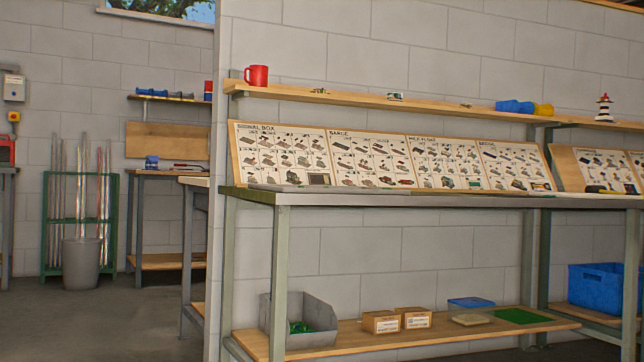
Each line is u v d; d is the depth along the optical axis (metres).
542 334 3.152
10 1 4.474
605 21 3.350
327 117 2.589
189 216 3.049
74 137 4.693
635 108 3.488
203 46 5.128
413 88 2.787
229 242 2.361
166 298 3.968
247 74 2.418
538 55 3.135
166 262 4.517
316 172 2.398
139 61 4.895
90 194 4.759
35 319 3.345
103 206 4.744
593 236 3.367
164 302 3.849
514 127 3.078
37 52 4.561
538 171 2.983
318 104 2.567
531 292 3.168
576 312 2.995
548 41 3.163
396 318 2.466
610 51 3.377
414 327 2.530
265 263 2.480
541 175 2.979
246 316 2.450
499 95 3.025
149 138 4.930
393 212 2.759
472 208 2.927
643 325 2.622
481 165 2.830
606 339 2.649
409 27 2.766
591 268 3.280
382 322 2.429
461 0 2.896
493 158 2.889
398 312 2.562
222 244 2.393
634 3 7.106
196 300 3.937
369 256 2.708
